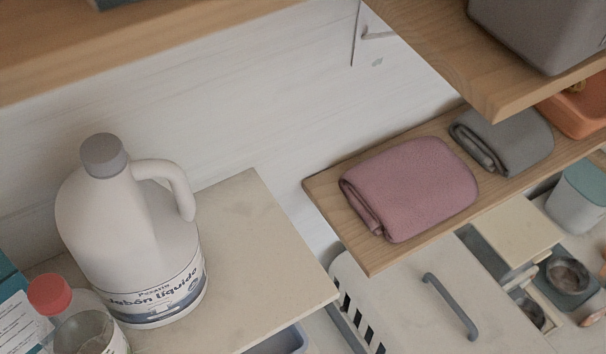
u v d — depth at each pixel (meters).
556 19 0.452
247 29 0.681
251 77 0.747
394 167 0.989
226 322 0.748
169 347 0.726
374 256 0.924
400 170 0.986
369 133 1.025
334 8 0.736
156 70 0.652
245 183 0.881
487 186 1.014
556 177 1.941
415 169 0.989
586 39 0.466
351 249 0.933
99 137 0.544
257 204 0.859
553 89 0.515
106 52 0.278
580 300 1.682
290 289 0.778
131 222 0.567
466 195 0.974
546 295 1.685
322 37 0.765
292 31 0.725
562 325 1.637
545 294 1.687
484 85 0.499
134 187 0.569
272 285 0.781
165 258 0.618
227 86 0.735
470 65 0.514
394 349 1.163
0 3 0.284
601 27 0.466
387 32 0.739
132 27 0.277
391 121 1.036
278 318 0.753
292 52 0.754
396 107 1.008
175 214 0.660
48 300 0.508
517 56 0.523
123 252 0.572
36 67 0.264
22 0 0.286
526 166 1.022
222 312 0.756
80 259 0.588
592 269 1.747
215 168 0.852
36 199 0.700
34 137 0.629
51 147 0.652
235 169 0.882
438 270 1.249
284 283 0.783
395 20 0.561
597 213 1.698
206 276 0.758
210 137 0.792
